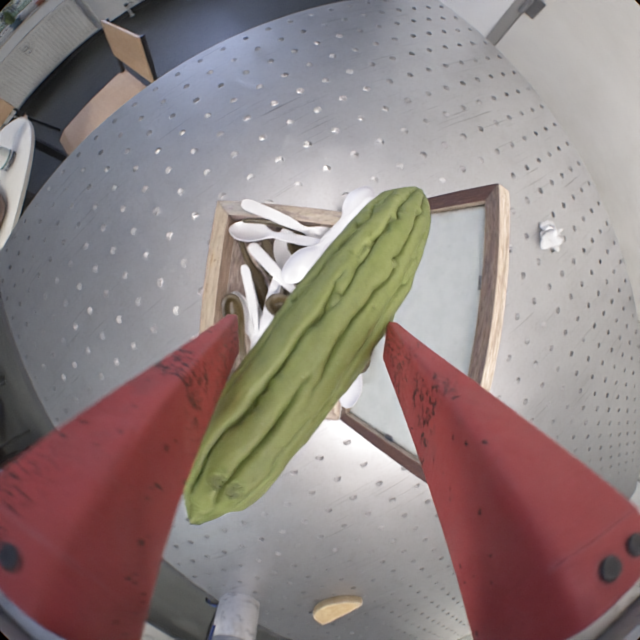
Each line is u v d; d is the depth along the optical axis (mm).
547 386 460
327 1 1150
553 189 430
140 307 416
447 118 412
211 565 462
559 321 450
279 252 392
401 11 383
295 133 406
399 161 416
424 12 384
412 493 462
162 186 402
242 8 1128
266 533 457
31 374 412
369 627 505
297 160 410
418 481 460
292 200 415
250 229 381
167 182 402
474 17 423
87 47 1045
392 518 465
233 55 384
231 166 406
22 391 1266
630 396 486
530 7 242
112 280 410
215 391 80
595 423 480
